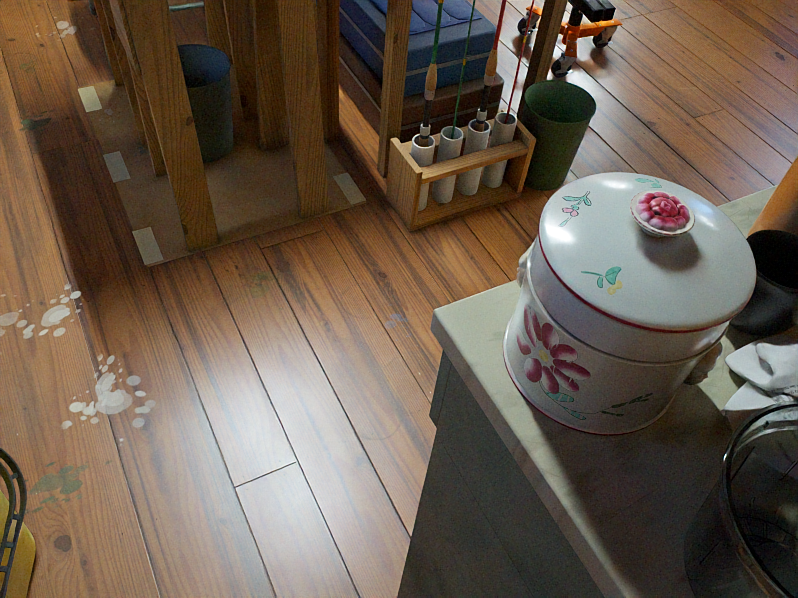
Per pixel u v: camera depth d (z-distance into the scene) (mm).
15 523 1214
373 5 2058
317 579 1332
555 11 1894
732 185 2157
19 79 2238
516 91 2392
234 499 1419
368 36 2055
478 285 1827
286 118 2037
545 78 2069
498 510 646
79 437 1480
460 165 1840
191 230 1788
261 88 1900
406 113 2024
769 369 556
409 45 1936
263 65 1838
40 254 1788
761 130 2349
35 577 1298
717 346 501
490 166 1989
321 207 1938
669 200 455
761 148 2286
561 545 550
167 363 1610
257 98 1943
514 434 540
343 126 2204
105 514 1381
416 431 1545
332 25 1850
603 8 2303
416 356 1671
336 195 2001
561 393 521
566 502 504
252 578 1324
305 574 1336
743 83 2522
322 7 1827
